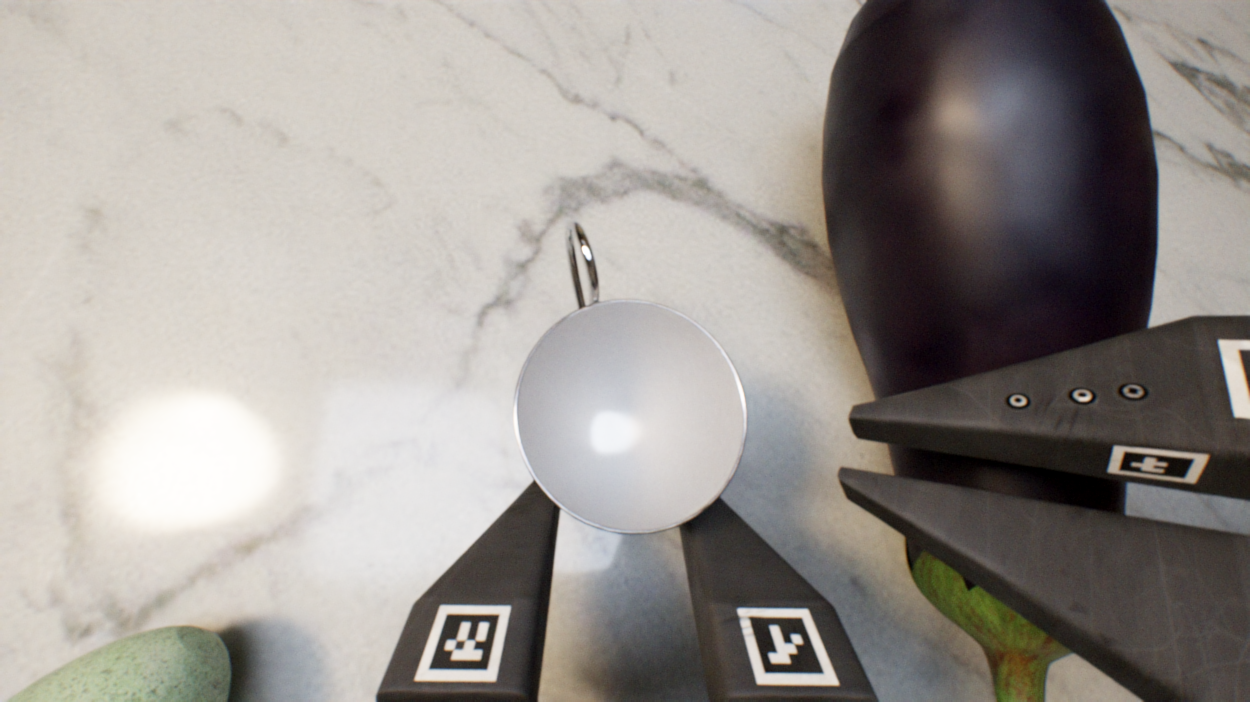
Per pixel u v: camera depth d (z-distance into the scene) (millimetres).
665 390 184
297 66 258
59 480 186
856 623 204
